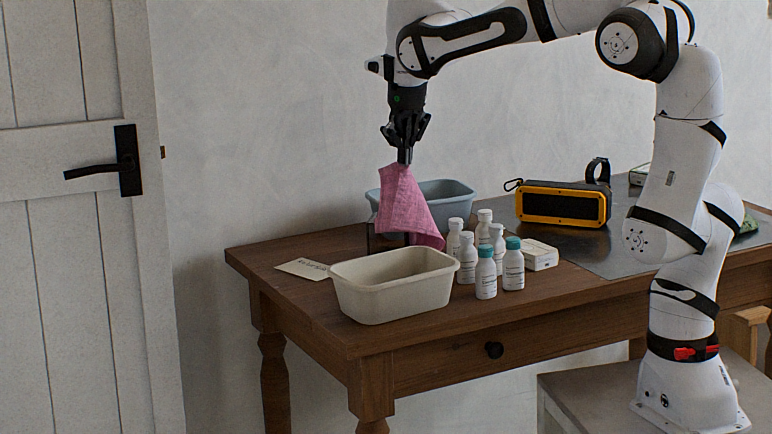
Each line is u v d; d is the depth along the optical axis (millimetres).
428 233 2624
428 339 2324
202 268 2775
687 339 2265
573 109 3105
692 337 2264
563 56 3055
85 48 2368
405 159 2589
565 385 2441
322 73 2789
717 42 3251
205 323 2810
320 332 2349
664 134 2181
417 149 2940
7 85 2346
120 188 2432
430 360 2395
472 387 3173
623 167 3215
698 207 2186
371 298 2299
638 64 2127
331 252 2712
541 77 3042
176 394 2581
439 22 2368
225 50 2679
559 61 3053
